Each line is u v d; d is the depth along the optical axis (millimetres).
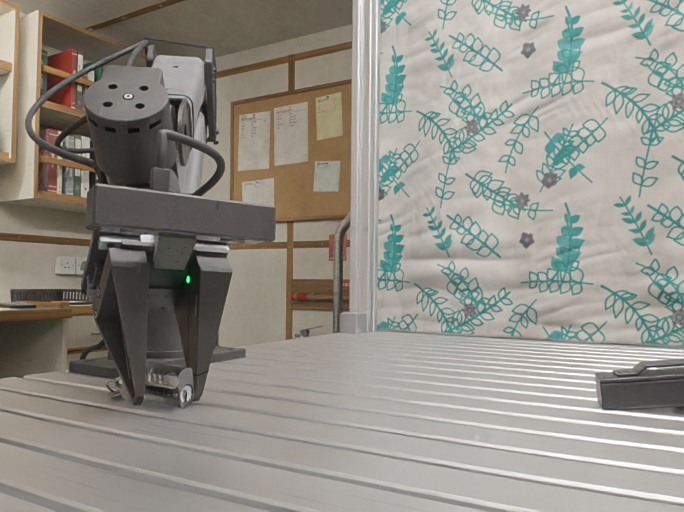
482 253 1035
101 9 2726
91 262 441
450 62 1070
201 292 436
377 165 1120
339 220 2884
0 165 2521
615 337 937
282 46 3076
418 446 331
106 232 424
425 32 1101
